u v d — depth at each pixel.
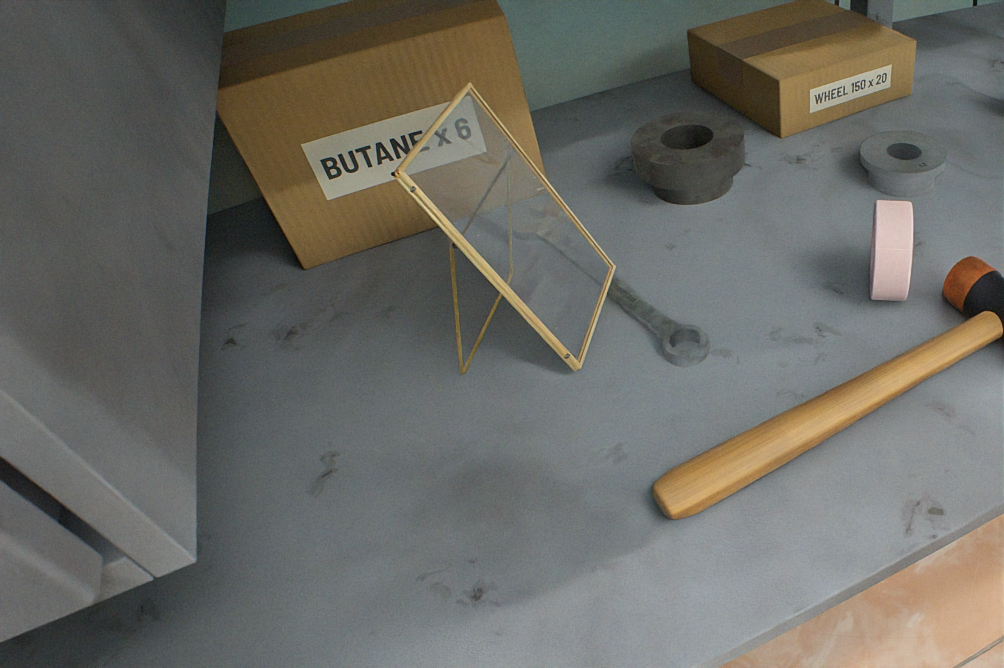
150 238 0.231
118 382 0.177
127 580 0.174
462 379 0.490
